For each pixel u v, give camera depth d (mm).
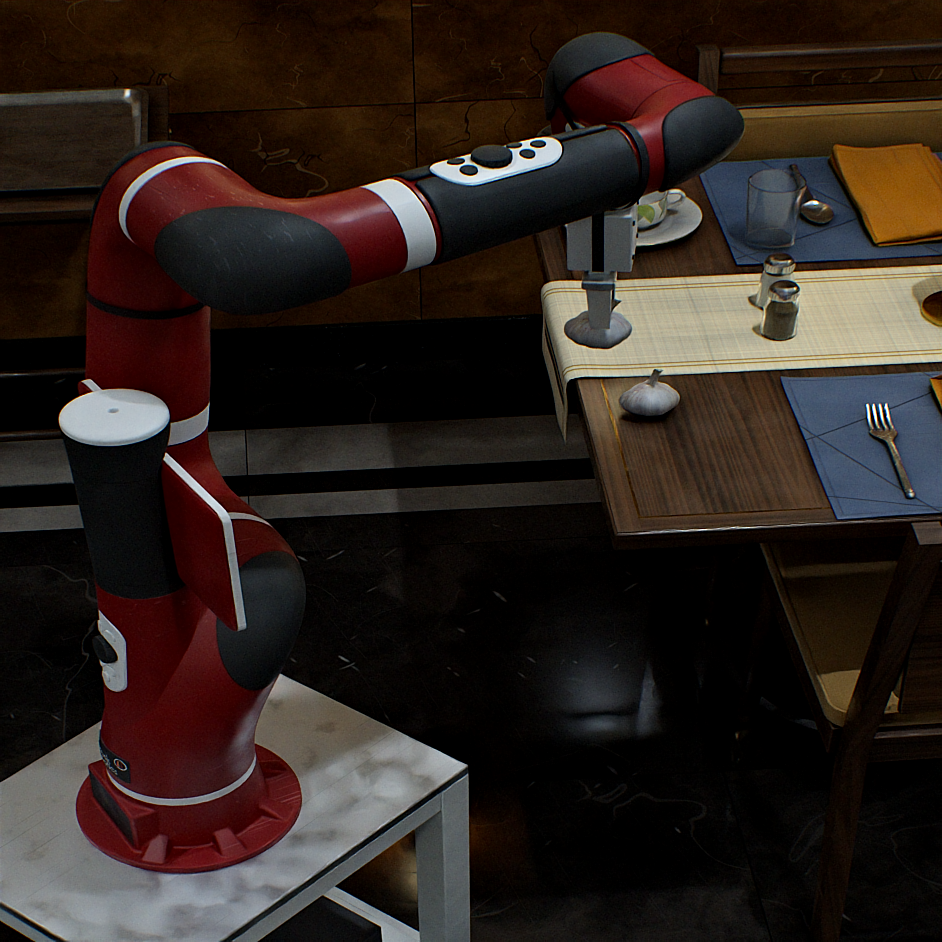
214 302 1657
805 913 2753
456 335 3731
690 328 2585
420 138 3405
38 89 3287
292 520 3423
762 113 2944
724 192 2839
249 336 3703
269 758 2156
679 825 2880
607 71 1828
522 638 3187
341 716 2216
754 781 2942
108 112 3092
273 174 3444
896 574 2162
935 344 2546
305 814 2106
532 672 3127
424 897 2339
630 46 1843
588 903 2775
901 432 2406
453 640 3186
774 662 3101
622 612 3228
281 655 1897
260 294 1644
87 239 3527
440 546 3363
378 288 3651
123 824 2055
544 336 2710
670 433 2417
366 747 2179
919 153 2865
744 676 2939
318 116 3359
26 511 3457
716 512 2301
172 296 1824
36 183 2932
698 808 2904
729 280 2668
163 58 3256
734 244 2732
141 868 2053
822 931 2672
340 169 3444
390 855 2848
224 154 3407
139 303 1819
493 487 3481
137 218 1702
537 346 3763
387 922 2507
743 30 3279
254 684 1900
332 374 3748
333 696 3095
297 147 3404
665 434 2416
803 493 2324
